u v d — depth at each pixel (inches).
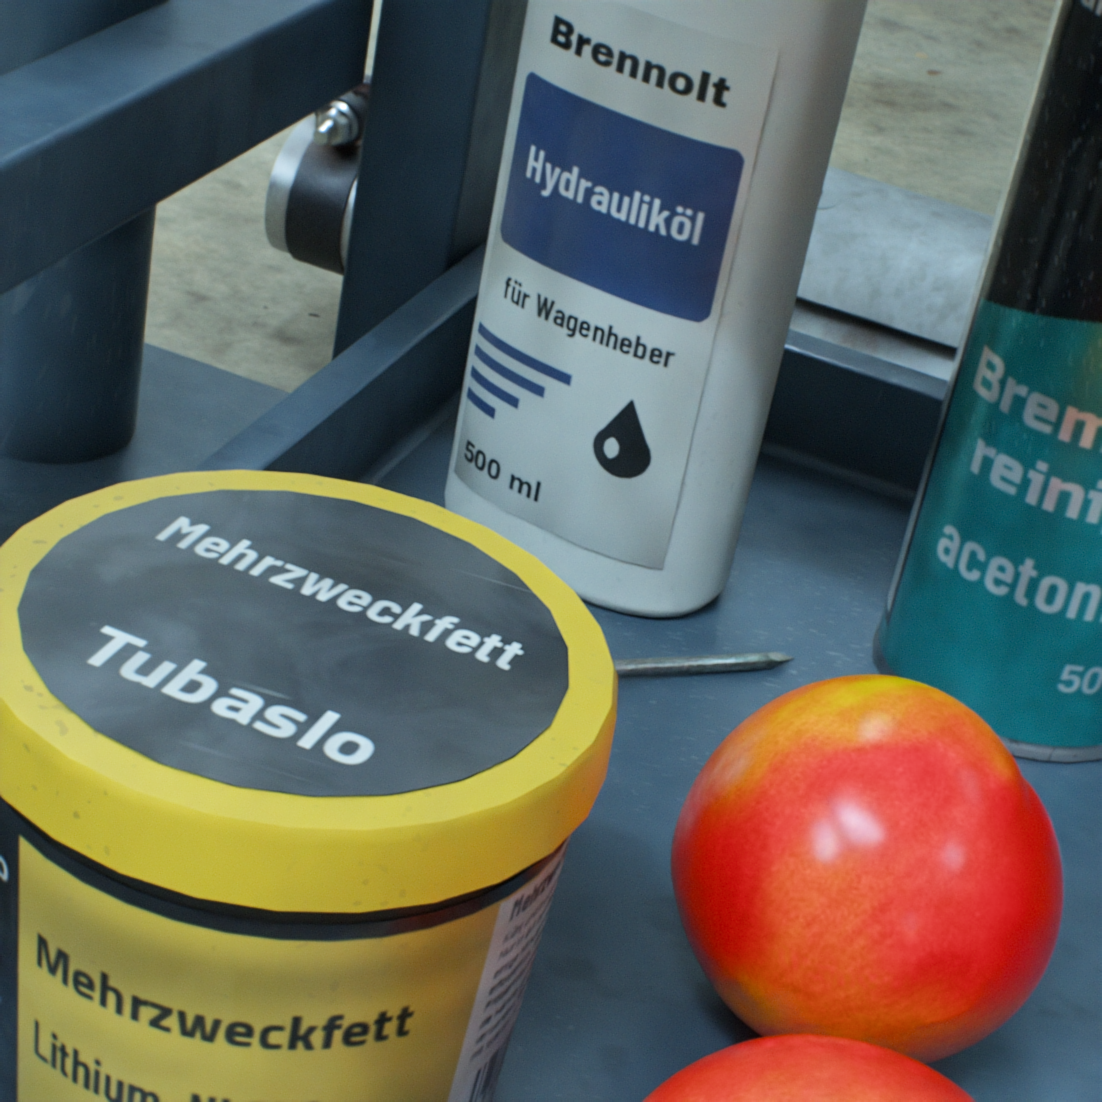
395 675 14.28
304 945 13.41
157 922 13.39
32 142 18.93
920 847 15.81
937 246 34.59
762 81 19.40
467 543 15.73
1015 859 16.13
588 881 18.64
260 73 22.21
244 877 13.00
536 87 20.45
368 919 13.44
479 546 15.76
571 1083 16.68
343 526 15.64
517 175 20.89
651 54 19.62
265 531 15.42
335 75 23.82
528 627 14.99
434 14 24.03
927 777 16.00
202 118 21.41
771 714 16.74
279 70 22.57
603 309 20.74
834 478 25.13
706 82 19.50
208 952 13.43
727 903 16.23
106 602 14.41
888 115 53.63
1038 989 18.47
